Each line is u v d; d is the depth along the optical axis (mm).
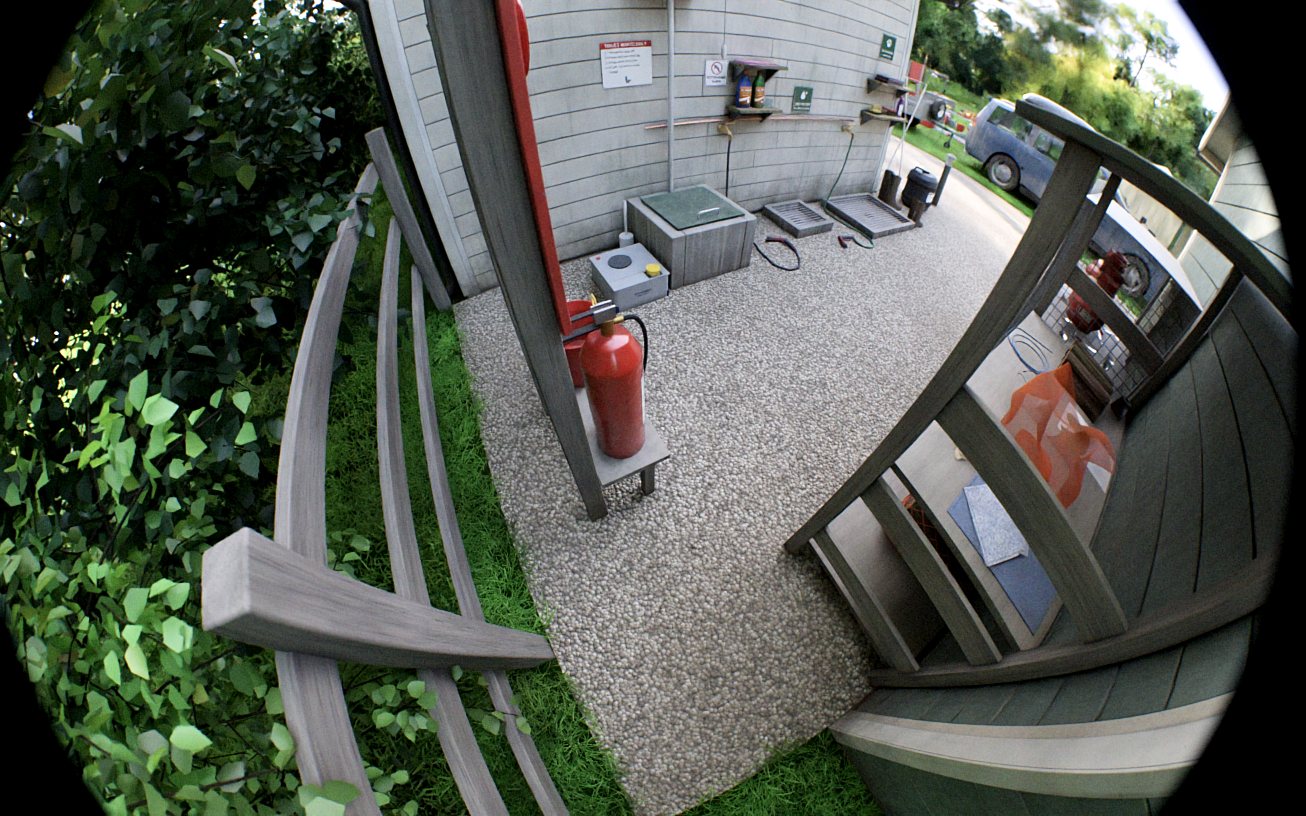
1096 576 277
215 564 212
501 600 1201
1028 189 3586
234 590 200
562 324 645
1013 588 529
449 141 1551
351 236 960
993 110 3461
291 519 386
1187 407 339
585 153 1939
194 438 310
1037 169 3228
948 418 553
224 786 101
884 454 722
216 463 586
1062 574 345
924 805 444
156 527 346
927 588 689
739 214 2068
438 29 265
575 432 941
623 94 1746
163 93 194
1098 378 752
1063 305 1258
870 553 1179
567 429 917
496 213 474
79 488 247
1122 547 388
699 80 1823
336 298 767
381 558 1287
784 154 2475
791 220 2615
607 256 2192
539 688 1052
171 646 138
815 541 1135
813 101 2176
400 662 448
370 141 1320
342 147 1927
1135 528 375
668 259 2082
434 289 2082
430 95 1334
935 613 1002
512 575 1294
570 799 810
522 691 1030
